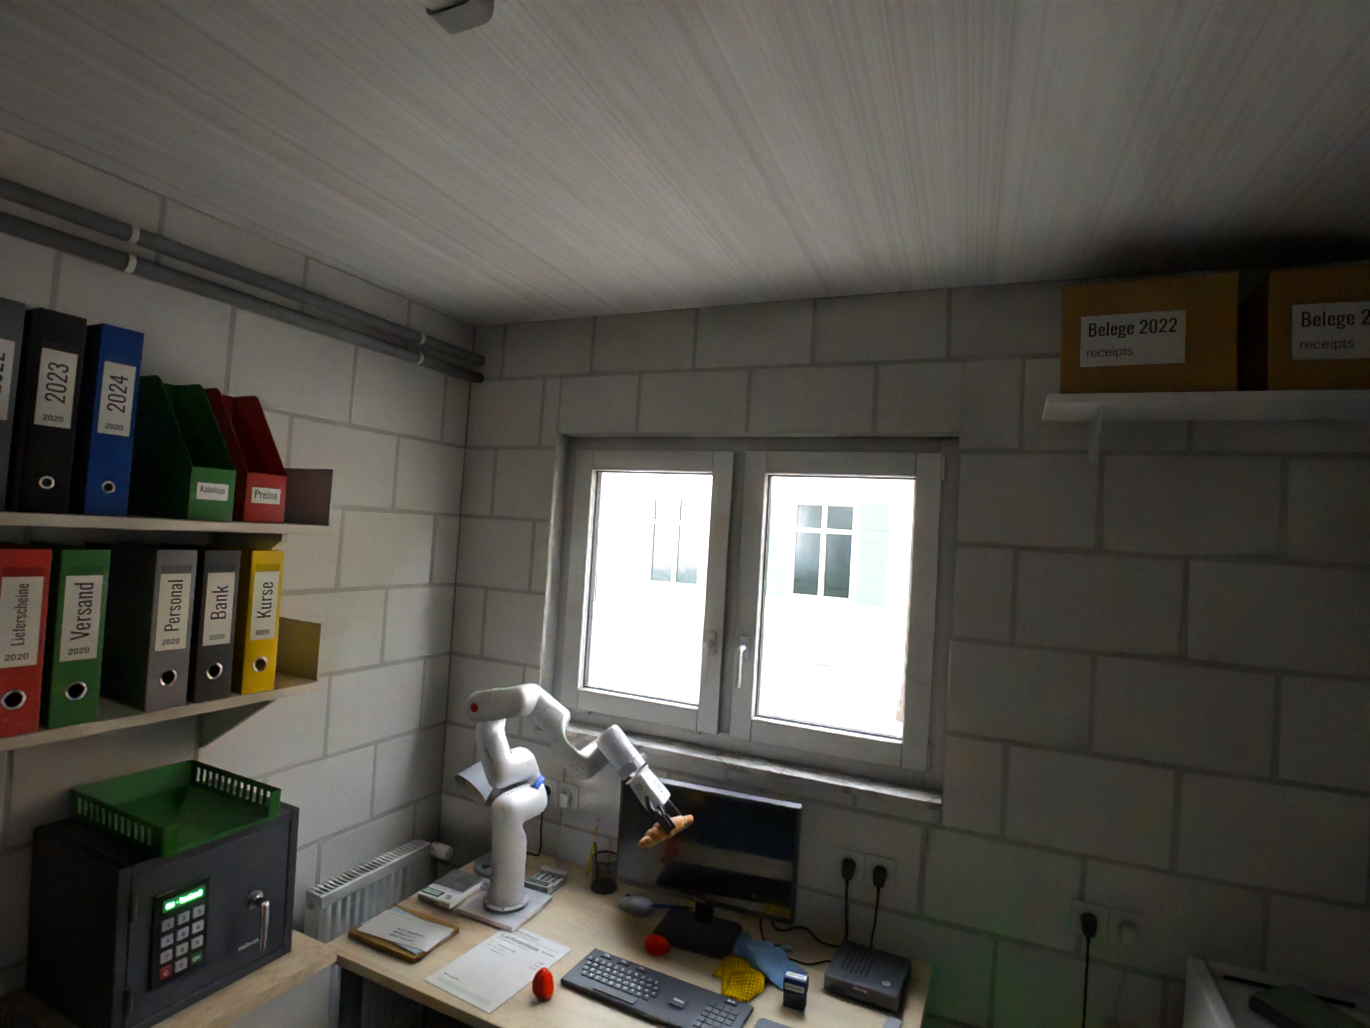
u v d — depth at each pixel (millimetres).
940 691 1919
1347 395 1349
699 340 2200
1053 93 1061
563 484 2446
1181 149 1179
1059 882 1707
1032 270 1746
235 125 1283
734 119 1190
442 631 2486
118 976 1260
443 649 2493
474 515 2522
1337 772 1499
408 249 1859
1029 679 1766
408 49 1051
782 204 1488
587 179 1429
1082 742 1708
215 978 1431
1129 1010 1627
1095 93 1053
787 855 1821
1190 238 1506
